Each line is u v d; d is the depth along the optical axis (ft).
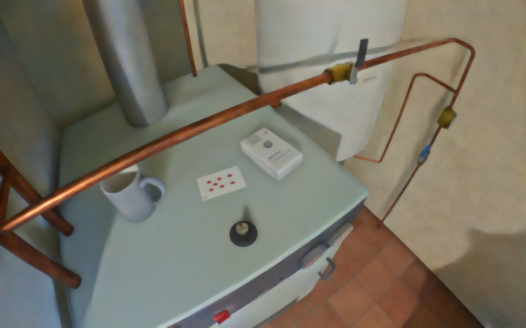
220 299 1.106
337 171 1.577
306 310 3.477
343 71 1.129
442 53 2.237
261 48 2.396
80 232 1.268
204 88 2.373
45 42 1.673
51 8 1.518
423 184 3.304
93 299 0.989
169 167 1.643
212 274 1.134
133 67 1.599
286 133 1.850
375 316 3.283
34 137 1.614
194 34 2.680
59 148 2.147
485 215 2.436
